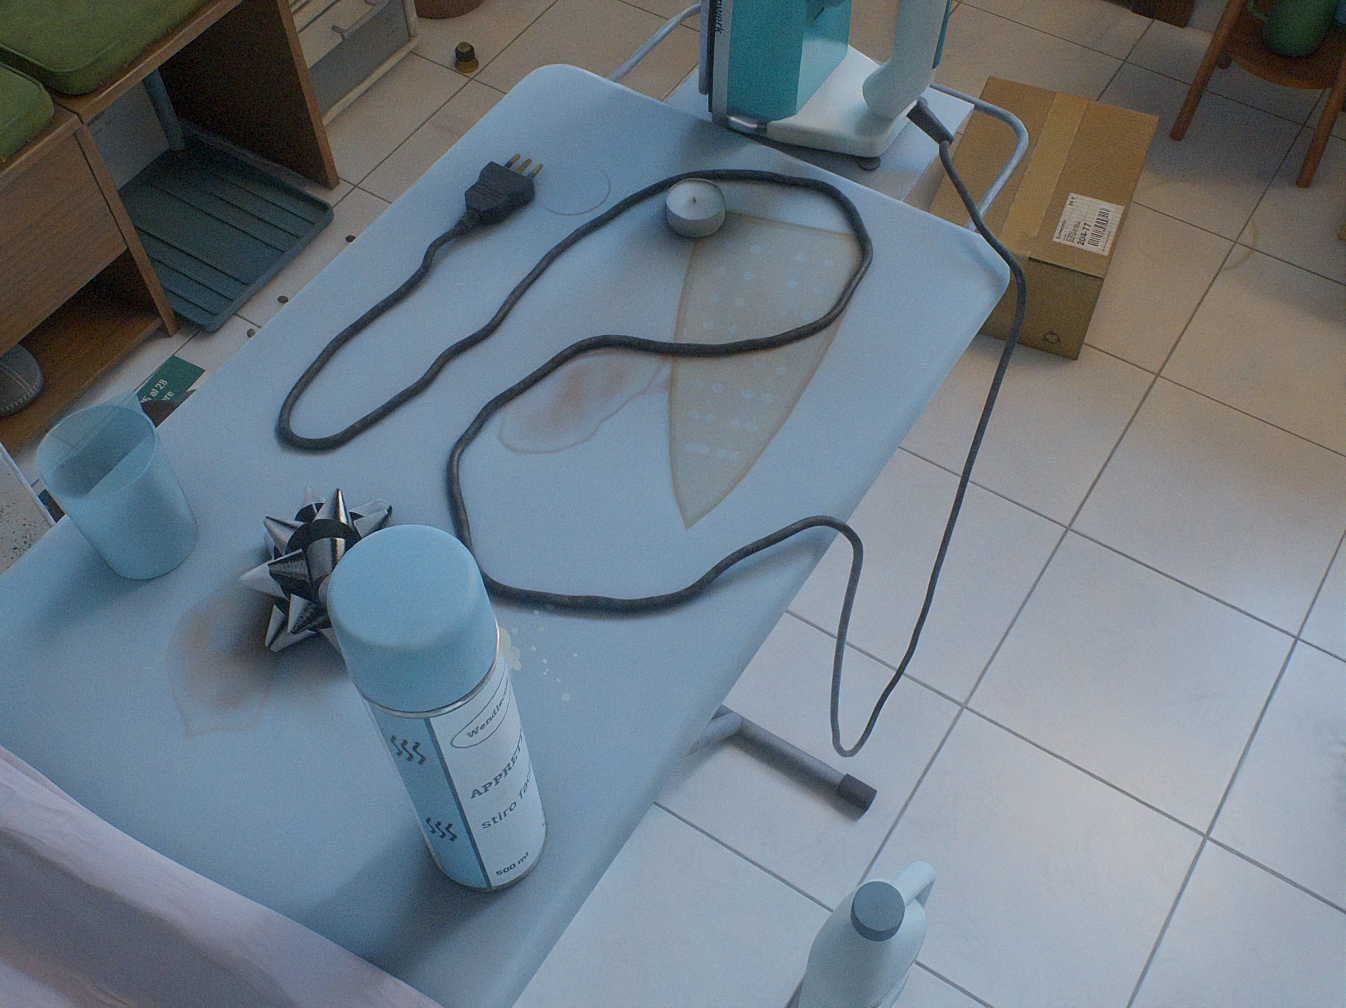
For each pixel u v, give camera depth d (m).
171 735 0.726
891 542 1.839
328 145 2.178
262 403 0.848
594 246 0.913
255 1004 0.627
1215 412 1.944
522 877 0.676
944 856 1.601
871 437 0.821
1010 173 0.967
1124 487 1.878
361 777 0.710
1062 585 1.796
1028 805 1.632
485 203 0.917
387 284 0.899
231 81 2.170
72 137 1.754
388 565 0.499
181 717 0.732
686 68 2.382
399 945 0.662
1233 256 2.107
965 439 1.930
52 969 0.654
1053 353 2.008
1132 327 2.034
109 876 0.646
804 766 1.643
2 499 0.897
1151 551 1.821
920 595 1.793
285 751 0.719
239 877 0.683
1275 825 1.611
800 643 1.759
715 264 0.901
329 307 0.890
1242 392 1.963
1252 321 2.035
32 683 0.745
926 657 1.743
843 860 1.601
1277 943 1.536
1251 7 2.086
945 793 1.643
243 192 2.221
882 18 2.443
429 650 0.483
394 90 2.370
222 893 0.648
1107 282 2.084
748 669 1.741
